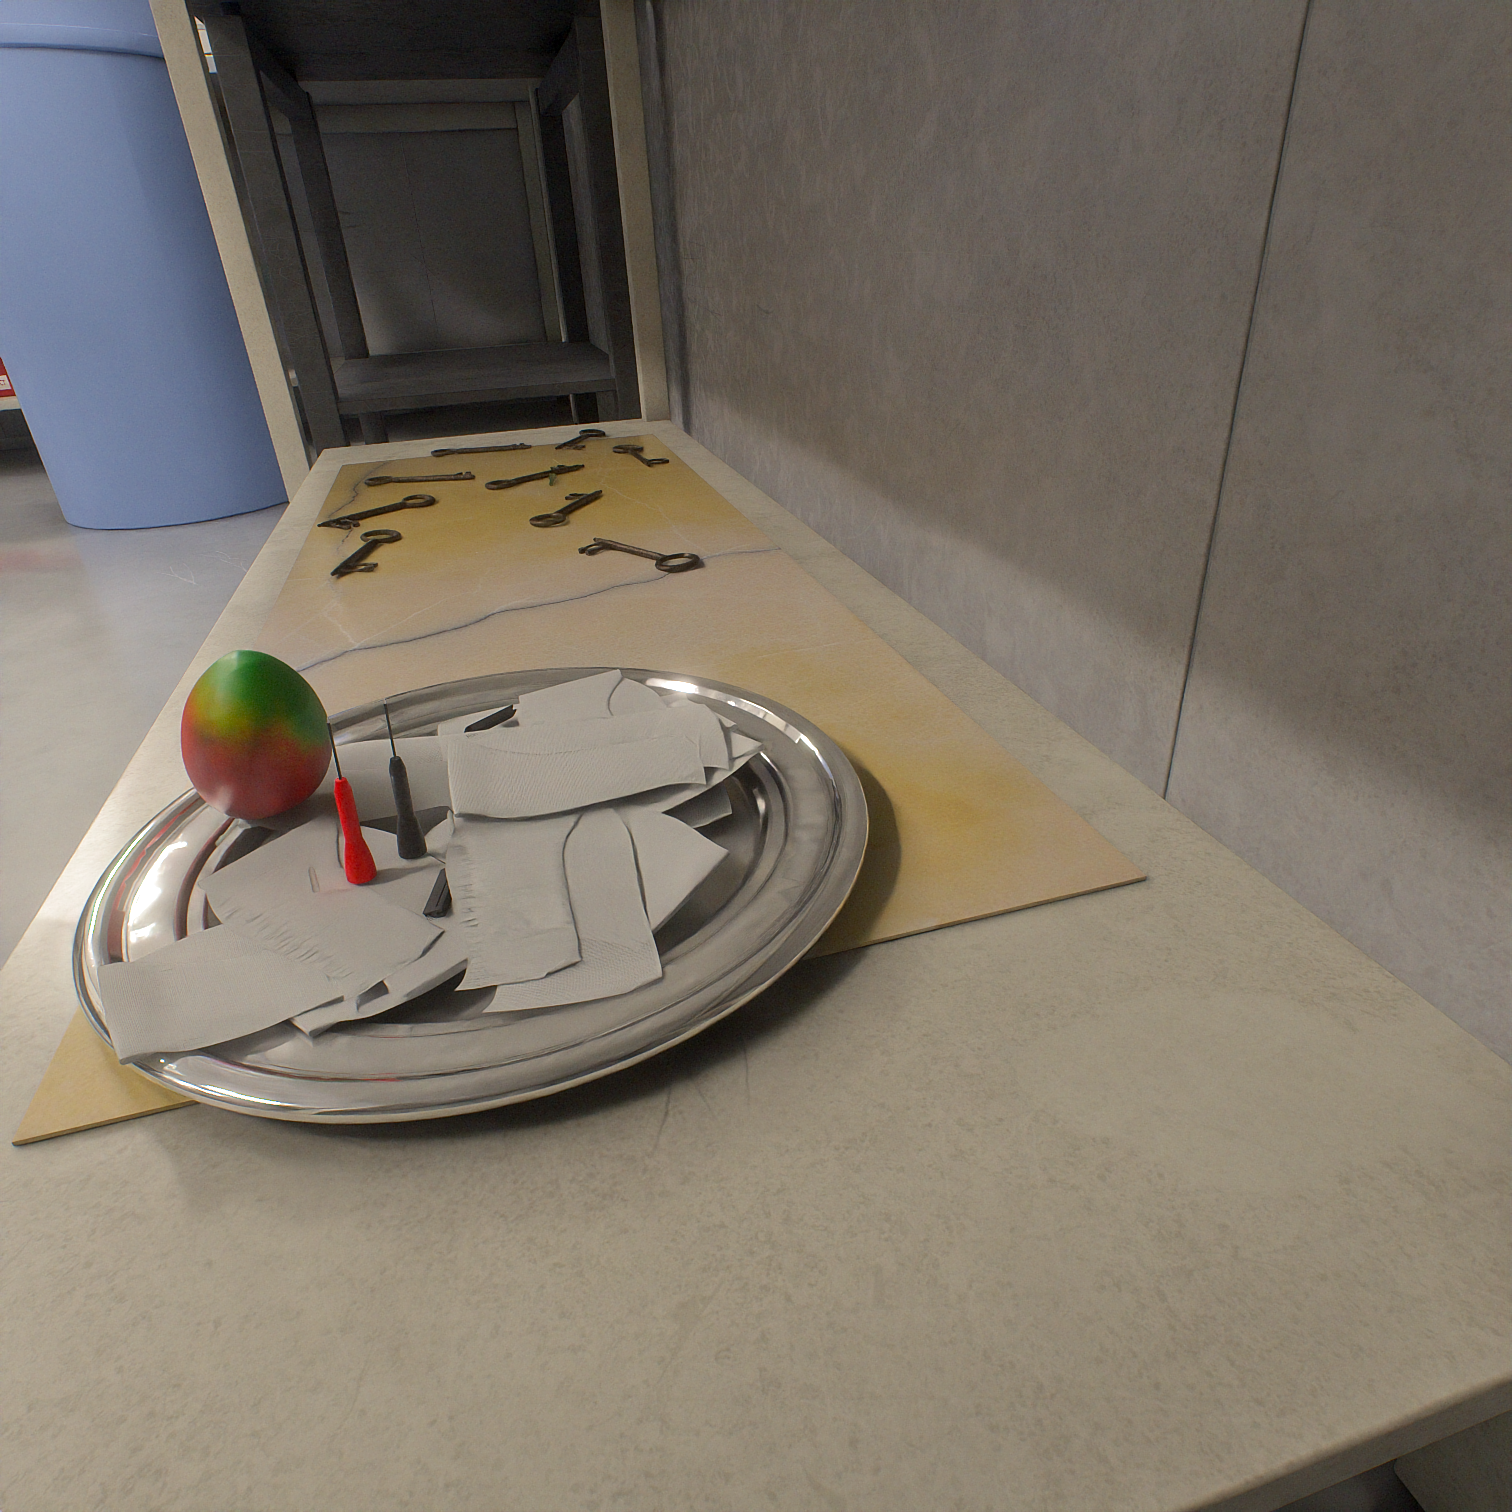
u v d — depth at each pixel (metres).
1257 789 0.462
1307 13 0.367
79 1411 0.243
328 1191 0.297
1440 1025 0.335
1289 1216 0.275
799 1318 0.255
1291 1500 0.229
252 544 1.624
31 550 1.657
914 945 0.386
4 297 1.585
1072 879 0.415
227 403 1.749
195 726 0.416
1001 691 0.590
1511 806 0.341
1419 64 0.327
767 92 0.944
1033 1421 0.231
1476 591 0.340
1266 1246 0.267
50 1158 0.313
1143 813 0.463
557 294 2.348
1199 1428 0.228
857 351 0.840
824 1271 0.267
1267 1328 0.248
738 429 1.271
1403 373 0.352
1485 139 0.311
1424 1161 0.288
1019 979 0.366
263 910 0.391
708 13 1.084
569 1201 0.290
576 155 2.251
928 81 0.644
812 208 0.883
